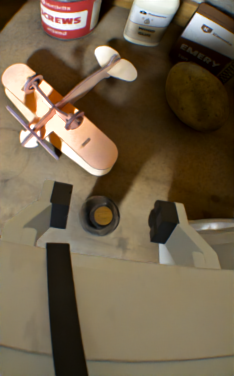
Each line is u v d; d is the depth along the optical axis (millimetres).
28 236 105
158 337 81
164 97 357
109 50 319
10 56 327
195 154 356
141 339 79
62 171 325
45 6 273
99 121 339
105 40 352
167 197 344
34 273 86
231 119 372
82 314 80
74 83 338
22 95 291
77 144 296
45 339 72
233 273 108
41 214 118
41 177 321
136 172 340
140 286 93
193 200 350
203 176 355
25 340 70
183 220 136
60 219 131
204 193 353
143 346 77
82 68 342
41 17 318
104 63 318
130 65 322
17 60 328
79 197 326
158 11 278
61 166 326
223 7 312
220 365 79
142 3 269
